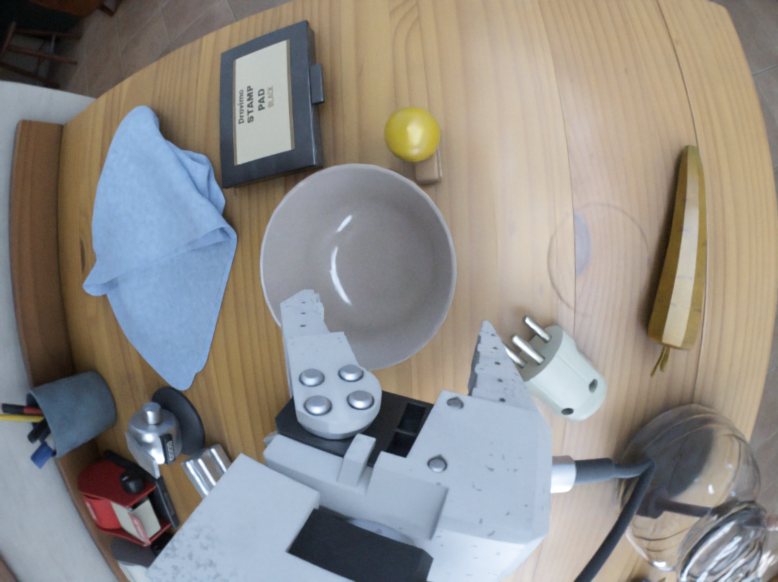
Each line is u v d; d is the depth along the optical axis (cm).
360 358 18.7
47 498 26.1
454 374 22.1
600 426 20.2
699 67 14.8
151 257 25.3
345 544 6.0
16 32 81.3
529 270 20.2
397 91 20.5
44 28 114.0
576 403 17.3
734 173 15.5
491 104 19.3
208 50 23.2
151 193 24.0
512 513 6.3
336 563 5.6
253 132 21.3
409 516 6.8
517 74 18.5
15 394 25.3
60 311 31.9
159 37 112.4
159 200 24.0
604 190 18.4
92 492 26.2
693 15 13.9
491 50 18.6
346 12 20.3
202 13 105.9
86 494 25.7
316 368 9.4
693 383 18.2
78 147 28.8
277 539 5.6
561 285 19.9
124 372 30.3
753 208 15.4
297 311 14.1
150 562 28.4
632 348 19.2
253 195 23.8
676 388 18.6
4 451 21.9
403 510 6.9
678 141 16.5
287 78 20.3
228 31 22.5
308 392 8.6
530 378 17.6
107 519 26.6
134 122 22.5
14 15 81.3
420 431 8.8
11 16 80.0
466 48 19.0
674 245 16.2
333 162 22.1
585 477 8.8
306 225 20.0
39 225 28.4
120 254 25.2
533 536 5.8
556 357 17.0
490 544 6.1
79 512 29.4
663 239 17.8
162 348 27.8
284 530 5.8
